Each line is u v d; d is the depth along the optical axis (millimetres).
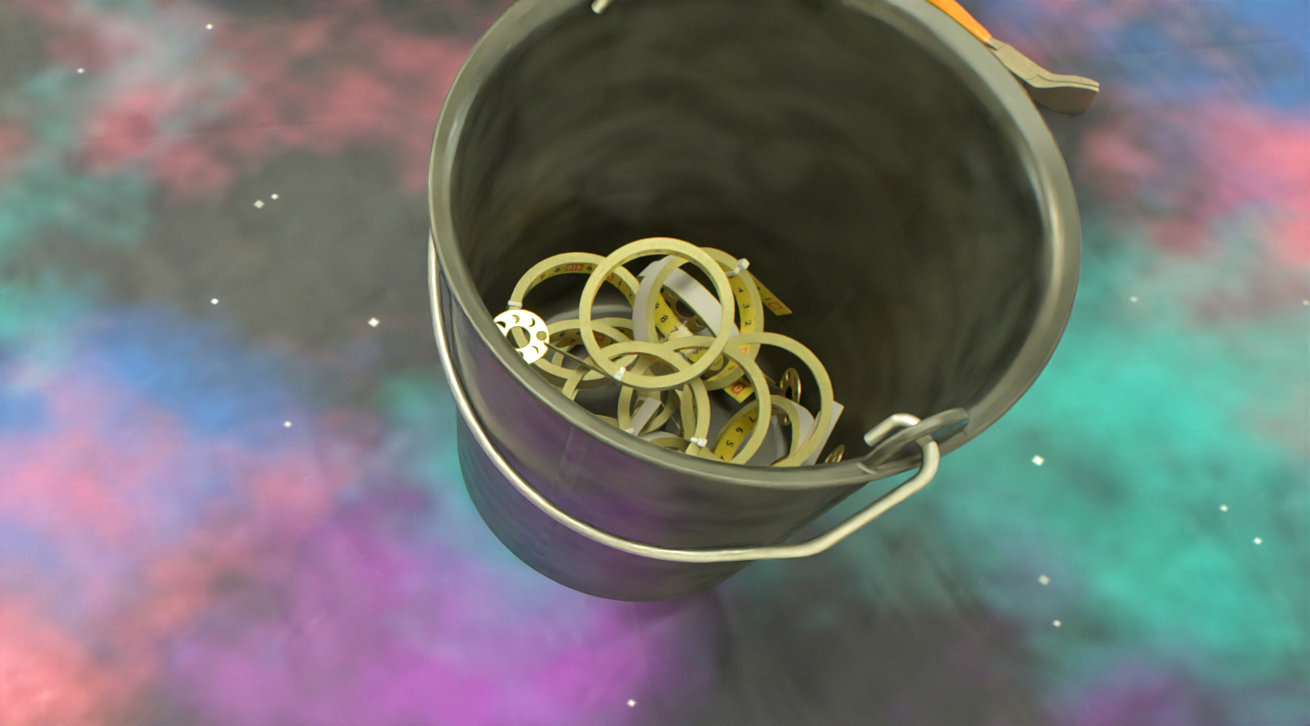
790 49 909
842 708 1004
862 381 980
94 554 1044
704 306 1001
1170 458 1061
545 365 983
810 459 970
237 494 1058
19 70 1177
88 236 1127
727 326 918
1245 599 1027
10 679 1015
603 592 1018
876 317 965
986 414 777
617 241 1052
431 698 1008
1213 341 1091
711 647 1018
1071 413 1073
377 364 1090
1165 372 1084
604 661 1016
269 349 1095
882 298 958
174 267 1118
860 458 776
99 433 1074
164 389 1085
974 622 1023
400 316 1103
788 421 1040
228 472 1063
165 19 1192
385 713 1005
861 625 1023
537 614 1027
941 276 905
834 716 1002
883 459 759
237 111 1163
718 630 1022
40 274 1117
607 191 1011
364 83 1171
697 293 1003
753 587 1032
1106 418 1072
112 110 1164
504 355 793
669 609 1028
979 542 1042
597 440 776
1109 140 1148
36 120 1162
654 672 1013
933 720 1001
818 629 1022
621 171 998
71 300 1110
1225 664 1012
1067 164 1142
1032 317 804
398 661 1017
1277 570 1033
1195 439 1066
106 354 1095
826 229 978
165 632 1025
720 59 926
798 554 800
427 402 1080
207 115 1162
